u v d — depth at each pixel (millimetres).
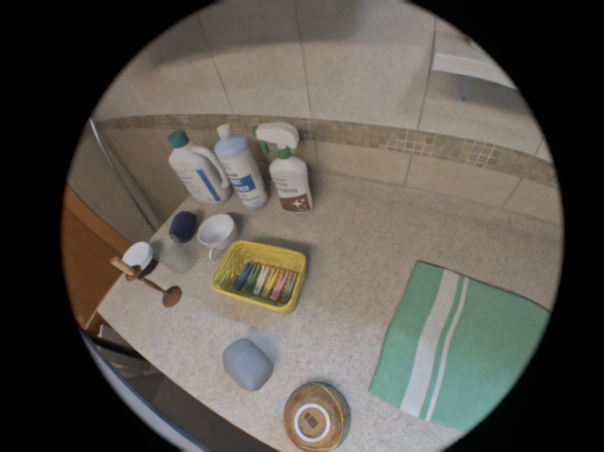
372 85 412
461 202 520
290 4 338
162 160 992
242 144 508
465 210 532
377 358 395
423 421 323
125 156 1130
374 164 562
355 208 616
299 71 444
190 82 568
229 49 453
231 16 385
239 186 582
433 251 507
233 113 607
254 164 567
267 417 358
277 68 455
